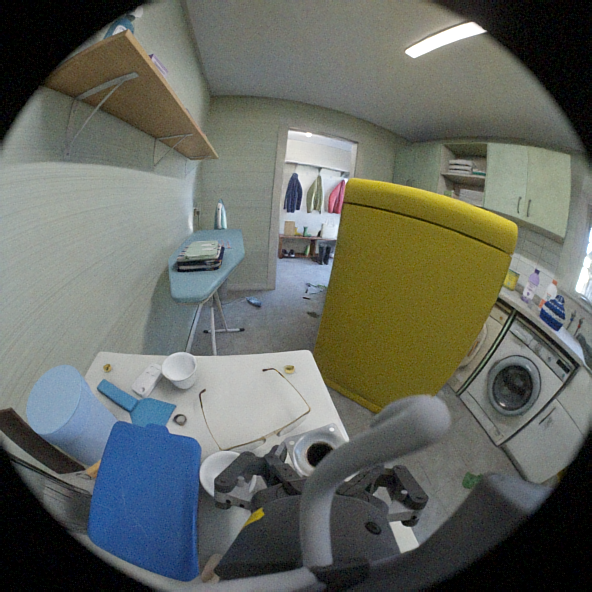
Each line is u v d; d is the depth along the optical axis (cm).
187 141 73.8
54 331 21.2
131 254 61.4
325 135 176.0
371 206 76.0
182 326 131.3
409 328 79.8
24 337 11.6
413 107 102.8
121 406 20.9
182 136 64.7
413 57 38.4
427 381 78.0
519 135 44.6
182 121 47.8
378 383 98.7
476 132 87.3
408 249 71.1
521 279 89.3
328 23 30.0
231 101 131.3
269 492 7.6
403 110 115.4
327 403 30.2
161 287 95.2
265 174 184.2
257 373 35.1
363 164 197.3
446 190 149.3
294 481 8.3
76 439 8.4
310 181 338.7
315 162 320.9
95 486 5.8
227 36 39.6
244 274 235.6
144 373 28.4
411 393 85.5
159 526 5.8
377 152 191.2
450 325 65.9
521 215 67.2
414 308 76.1
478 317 56.1
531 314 55.3
